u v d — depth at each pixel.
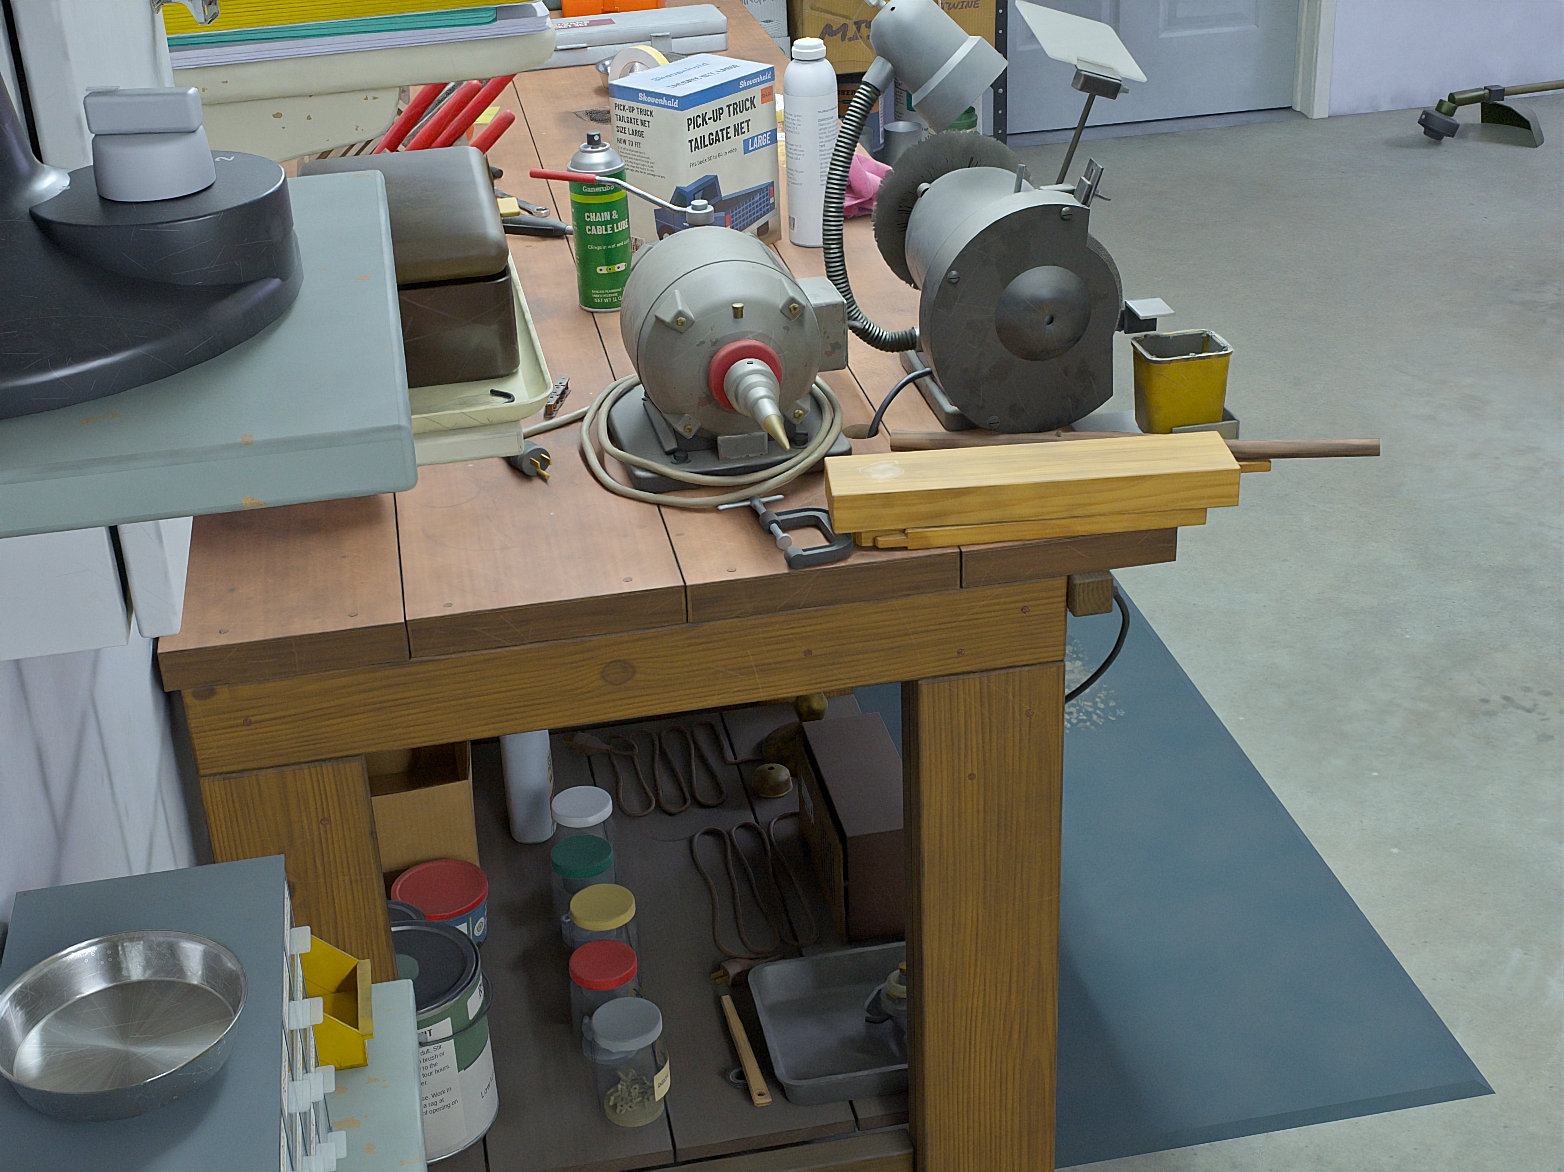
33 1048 1.020
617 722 3.043
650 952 2.536
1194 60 6.202
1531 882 2.925
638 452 2.057
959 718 1.972
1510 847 2.999
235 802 1.868
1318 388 4.472
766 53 3.513
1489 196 5.539
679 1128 2.265
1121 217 5.516
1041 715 1.988
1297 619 3.603
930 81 2.088
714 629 1.882
